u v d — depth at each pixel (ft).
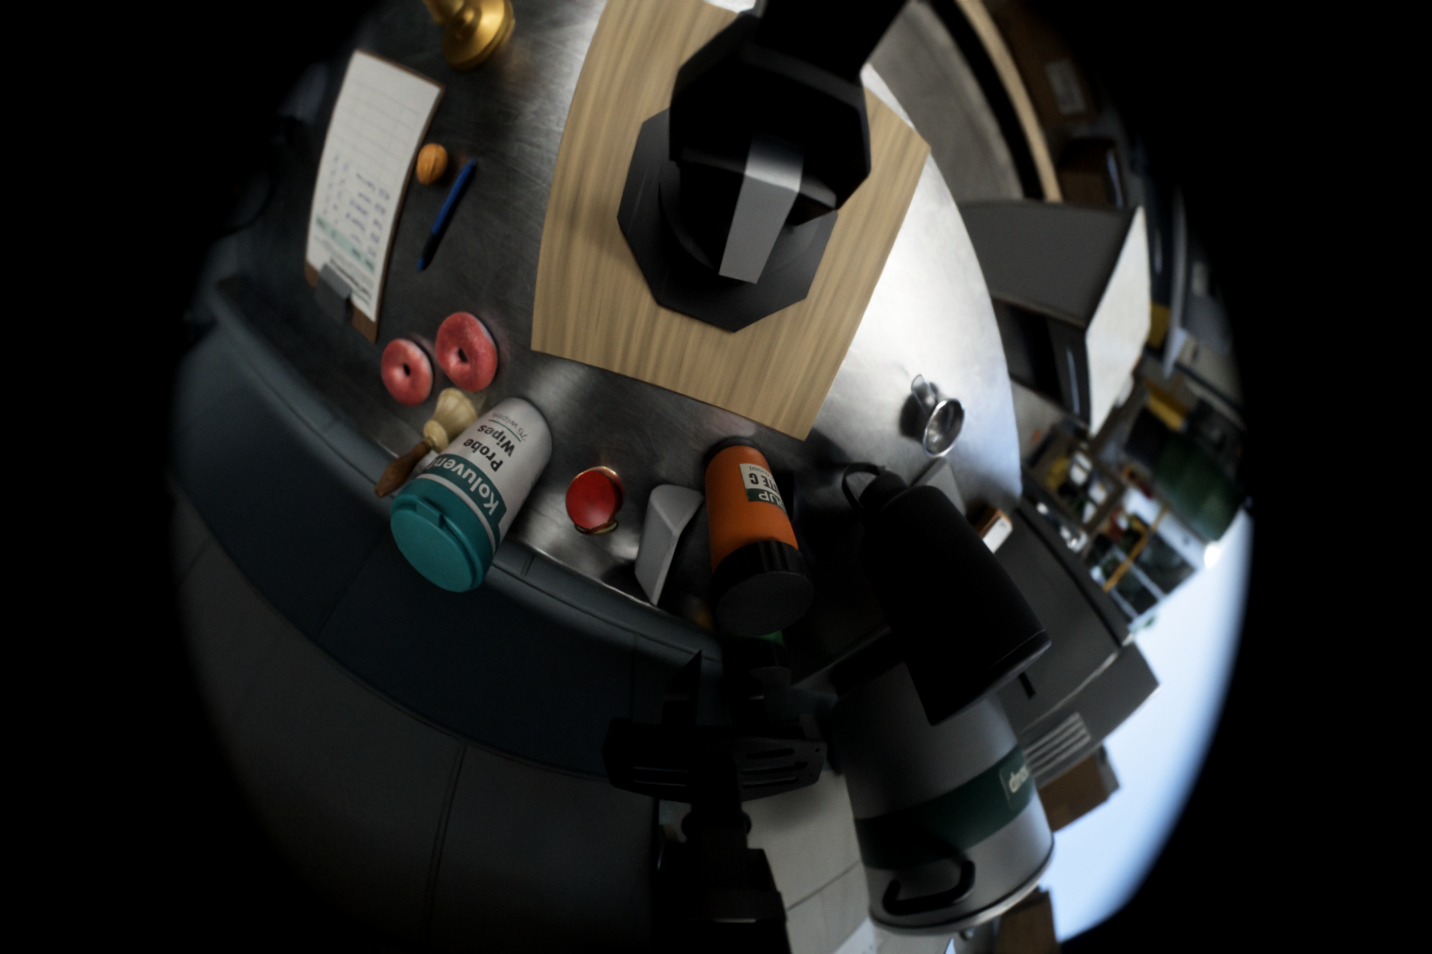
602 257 0.732
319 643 0.370
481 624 0.886
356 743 0.335
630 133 0.524
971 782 0.532
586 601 1.304
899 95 1.569
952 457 1.272
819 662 1.278
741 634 0.827
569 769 0.786
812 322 0.879
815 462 1.259
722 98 0.213
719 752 0.456
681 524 1.112
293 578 0.358
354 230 0.425
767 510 0.835
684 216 0.502
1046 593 1.275
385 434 0.856
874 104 0.437
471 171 0.498
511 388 0.975
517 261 0.721
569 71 0.389
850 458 1.255
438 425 0.847
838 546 1.500
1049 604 1.225
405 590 0.713
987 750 0.575
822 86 0.169
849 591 1.319
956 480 1.295
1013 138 1.339
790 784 0.473
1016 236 1.302
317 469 0.554
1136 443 2.184
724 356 0.944
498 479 0.751
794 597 0.730
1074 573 1.102
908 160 0.527
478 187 0.544
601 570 1.413
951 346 0.932
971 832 0.422
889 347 0.957
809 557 1.248
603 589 1.396
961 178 2.033
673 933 0.179
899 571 0.736
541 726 0.823
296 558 0.388
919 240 0.710
